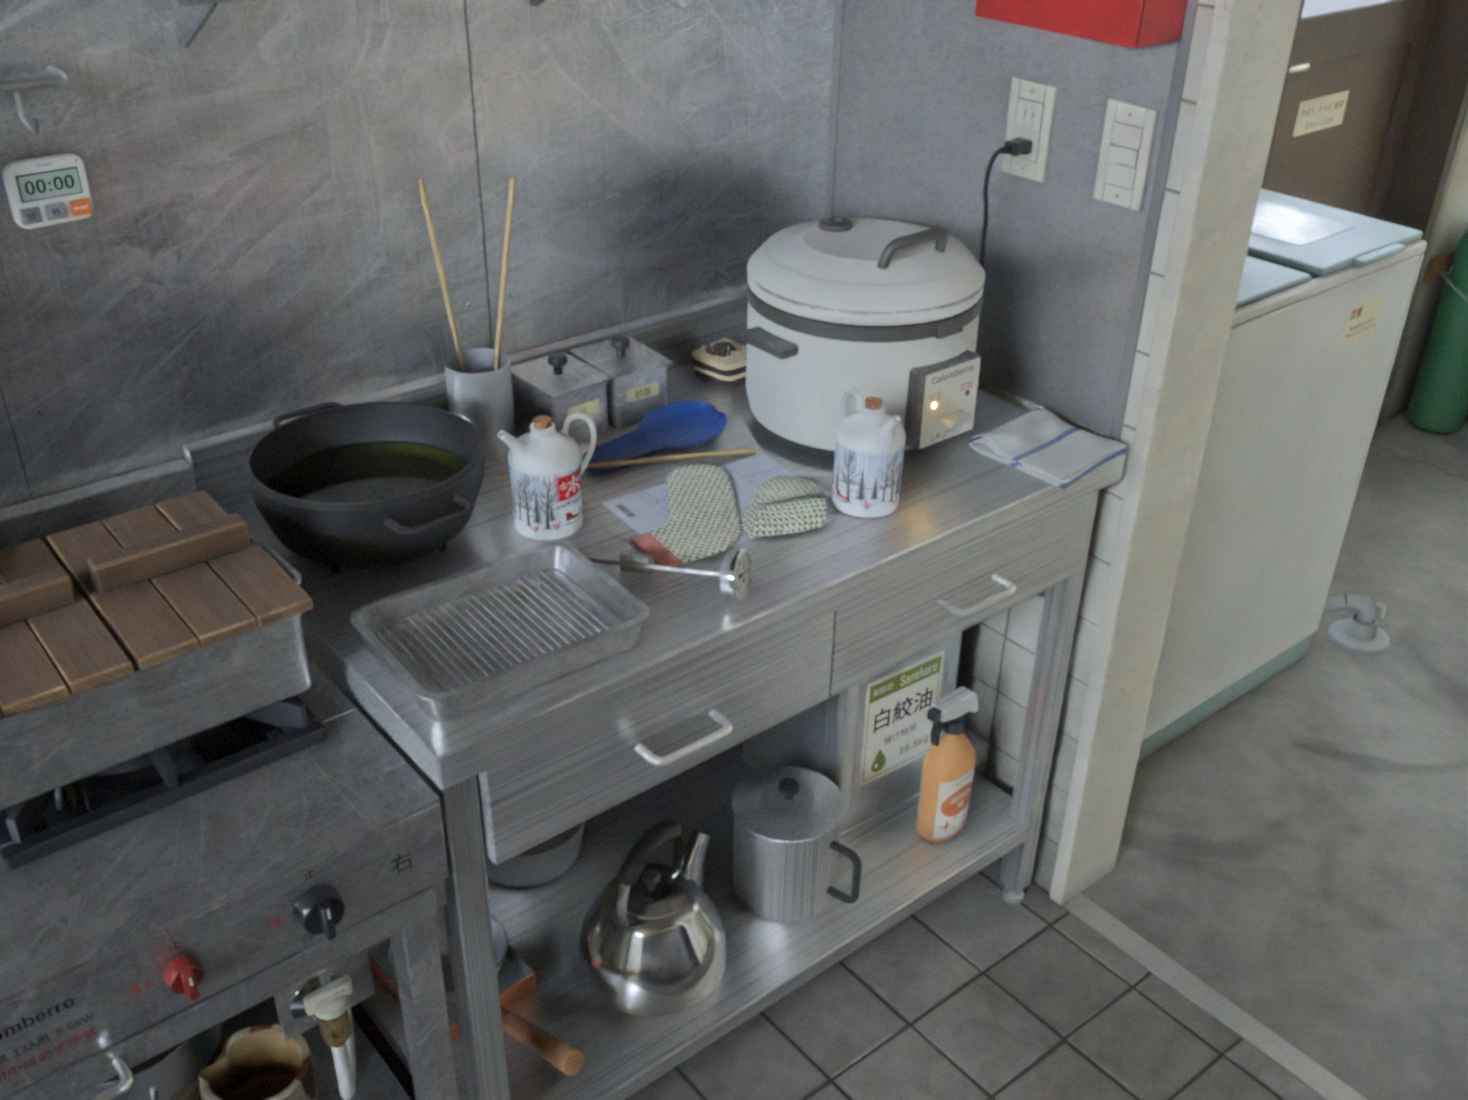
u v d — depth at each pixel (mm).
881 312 1624
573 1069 1619
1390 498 3362
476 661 1364
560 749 1352
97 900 1151
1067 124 1718
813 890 1904
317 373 1666
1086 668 1990
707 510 1627
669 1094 1882
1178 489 1862
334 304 1642
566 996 1808
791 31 1904
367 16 1524
